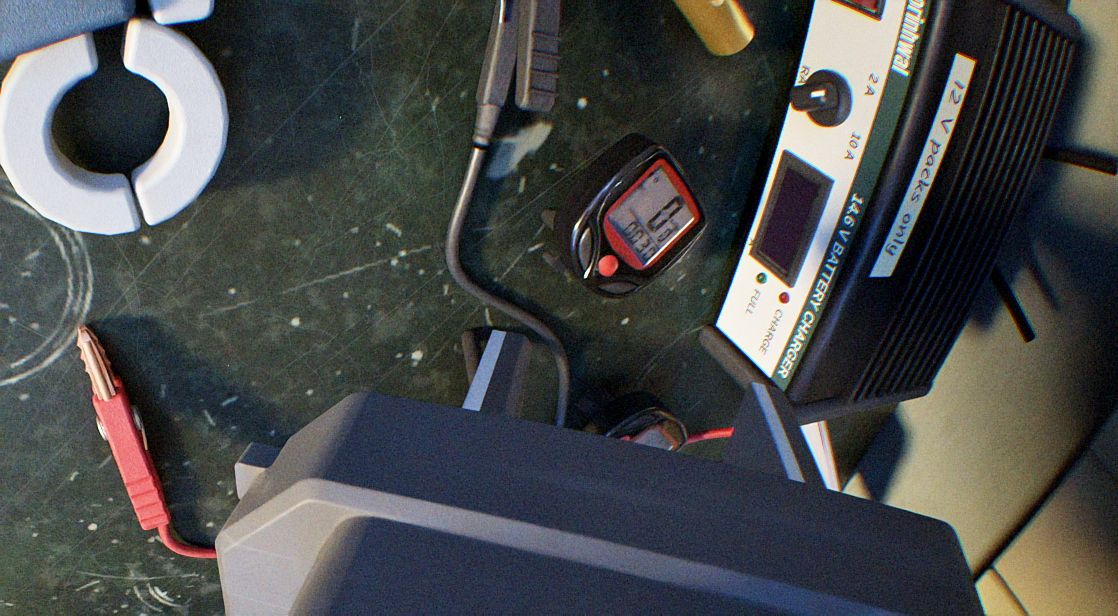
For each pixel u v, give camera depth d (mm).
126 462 262
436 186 224
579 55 193
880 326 220
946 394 358
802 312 230
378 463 93
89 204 185
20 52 146
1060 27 112
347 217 228
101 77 177
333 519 92
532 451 92
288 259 236
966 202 172
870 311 214
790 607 71
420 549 84
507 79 191
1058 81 130
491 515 84
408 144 211
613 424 293
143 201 189
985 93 136
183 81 165
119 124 189
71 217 187
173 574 352
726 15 167
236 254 231
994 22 118
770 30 187
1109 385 229
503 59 186
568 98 205
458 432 96
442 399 302
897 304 208
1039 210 246
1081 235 221
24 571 327
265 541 101
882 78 155
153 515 275
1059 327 257
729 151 227
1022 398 297
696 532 78
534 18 163
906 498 411
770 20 184
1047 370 273
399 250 242
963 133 152
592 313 281
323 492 91
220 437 292
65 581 338
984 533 346
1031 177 164
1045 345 271
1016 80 132
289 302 250
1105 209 197
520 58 172
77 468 287
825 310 218
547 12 162
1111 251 203
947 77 137
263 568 105
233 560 106
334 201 223
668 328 295
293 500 94
